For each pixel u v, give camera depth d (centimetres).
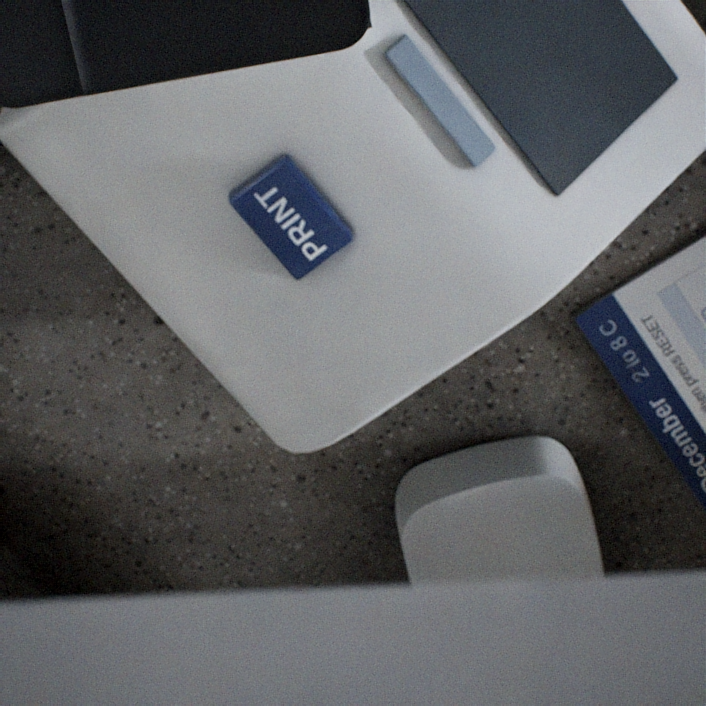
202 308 50.2
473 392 65.3
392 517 67.3
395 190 48.2
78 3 24.1
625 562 68.5
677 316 64.1
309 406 51.4
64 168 48.6
